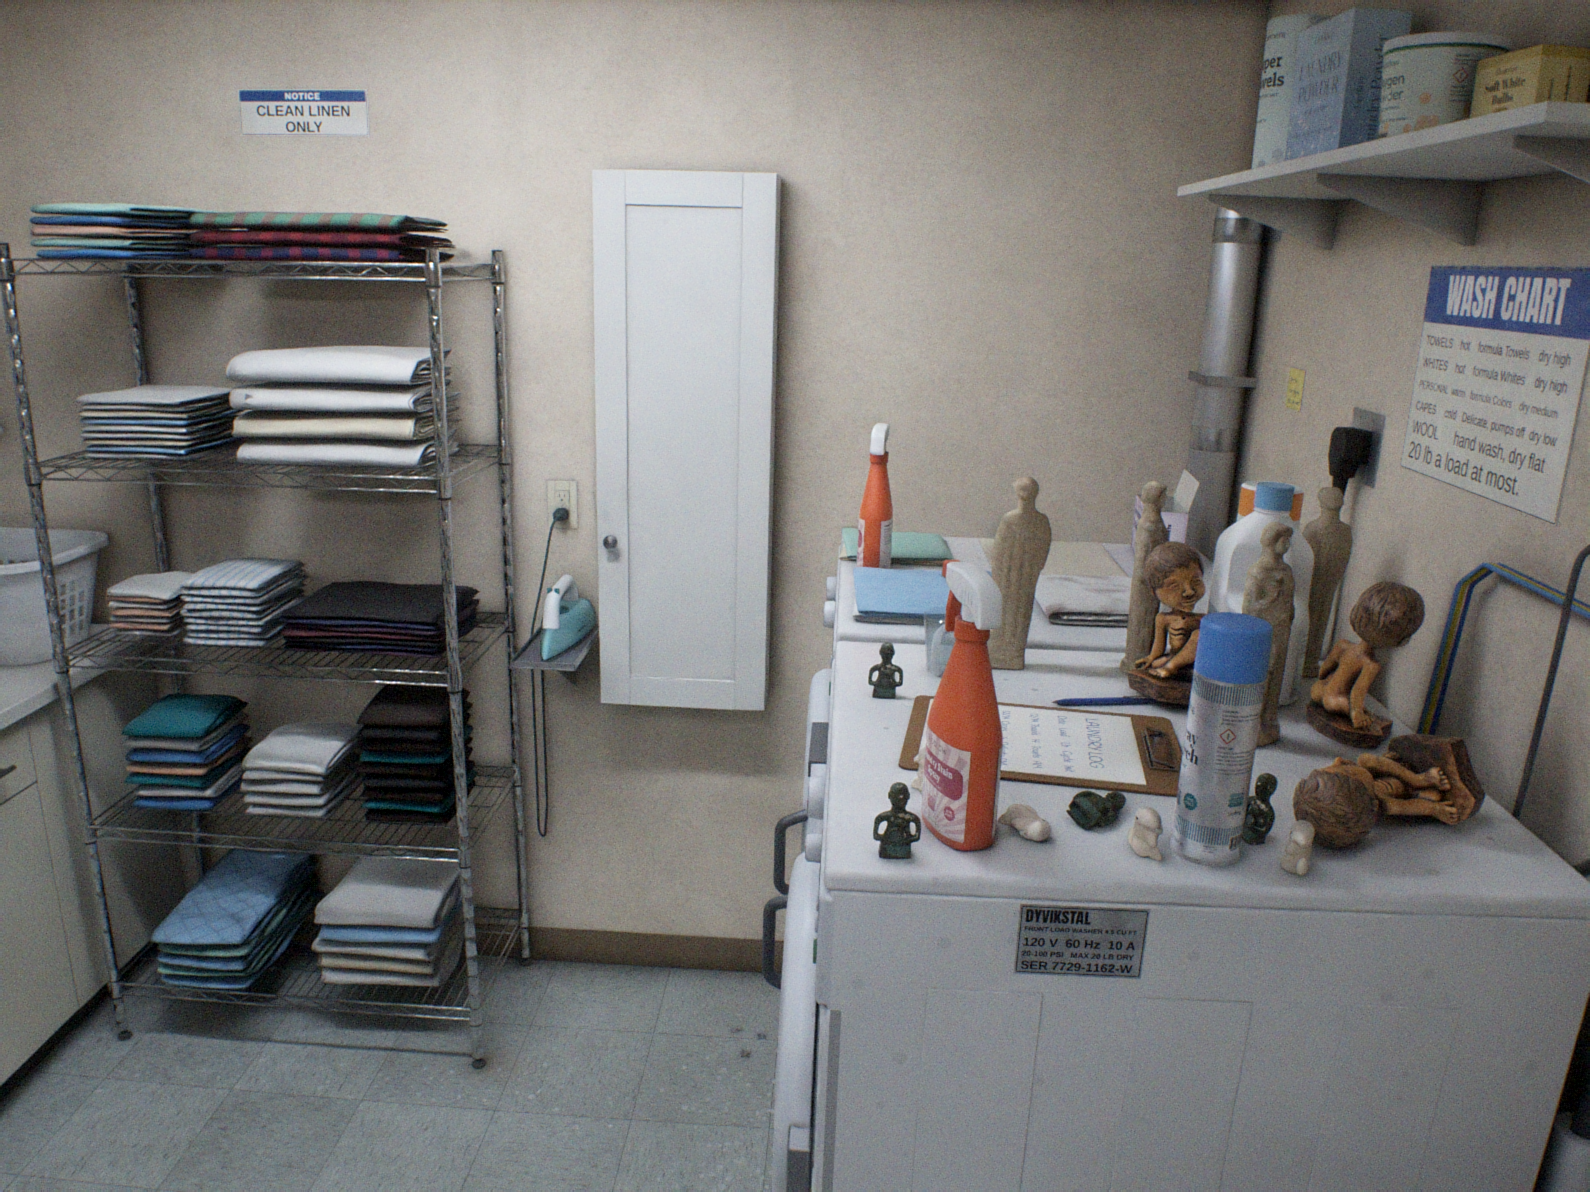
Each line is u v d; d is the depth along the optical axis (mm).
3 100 2543
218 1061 2642
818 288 2582
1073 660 1660
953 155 2491
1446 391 1617
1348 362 1952
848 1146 1148
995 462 2670
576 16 2447
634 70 2472
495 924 3071
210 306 2653
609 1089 2612
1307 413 2124
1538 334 1395
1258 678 1040
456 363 2665
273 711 2930
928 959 1084
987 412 2640
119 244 2202
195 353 2685
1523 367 1426
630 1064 2697
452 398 2556
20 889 2430
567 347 2643
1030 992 1089
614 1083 2632
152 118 2542
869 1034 1110
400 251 2268
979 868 1075
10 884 2398
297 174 2563
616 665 2706
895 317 2591
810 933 1354
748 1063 2715
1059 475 2672
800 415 2662
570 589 2745
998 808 1196
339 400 2304
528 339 2642
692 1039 2794
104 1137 2388
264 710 2931
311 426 2320
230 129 2542
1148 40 2408
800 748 2889
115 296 2656
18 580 2487
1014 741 1355
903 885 1064
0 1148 2337
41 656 2590
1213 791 1070
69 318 2675
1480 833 1164
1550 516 1359
